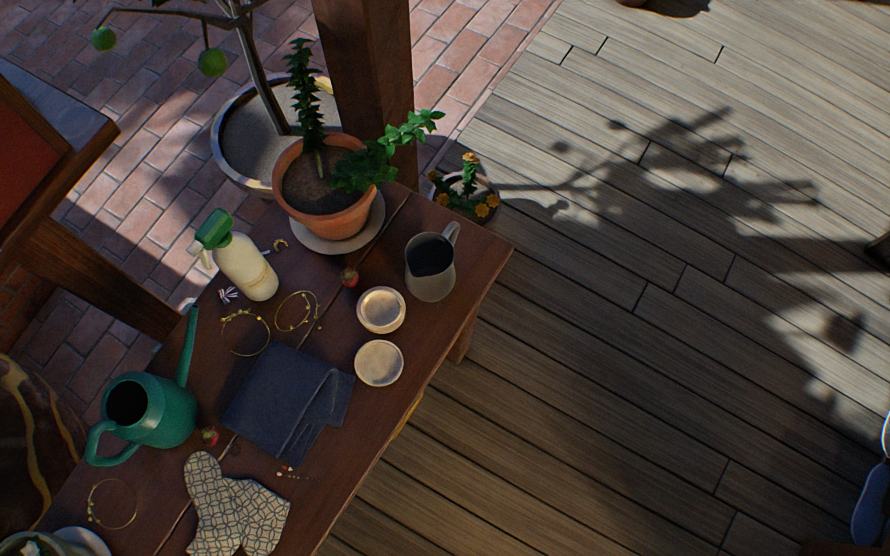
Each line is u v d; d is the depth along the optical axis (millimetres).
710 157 2057
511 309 1860
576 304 1866
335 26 911
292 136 1682
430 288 941
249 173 1643
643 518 1644
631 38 2246
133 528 893
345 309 1022
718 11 2317
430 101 2127
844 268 1913
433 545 1624
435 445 1719
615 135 2082
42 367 1792
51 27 2301
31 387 1292
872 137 2110
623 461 1701
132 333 1830
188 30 2267
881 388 1765
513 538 1631
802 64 2232
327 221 910
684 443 1717
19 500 1139
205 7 2310
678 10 2310
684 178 2025
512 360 1805
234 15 1208
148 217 1971
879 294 1880
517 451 1713
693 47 2239
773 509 1643
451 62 2192
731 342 1823
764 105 2146
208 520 896
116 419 879
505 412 1752
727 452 1706
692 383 1779
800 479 1673
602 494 1669
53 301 1866
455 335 1008
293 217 922
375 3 844
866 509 1452
